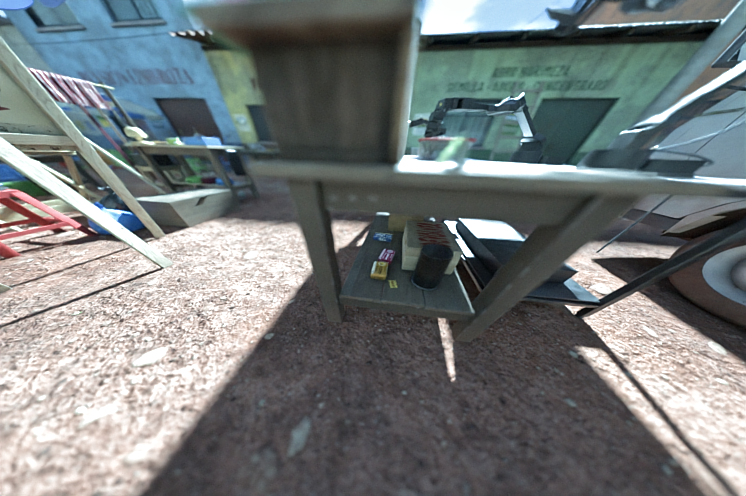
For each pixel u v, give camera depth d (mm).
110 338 613
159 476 360
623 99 3095
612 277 1010
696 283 817
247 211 1886
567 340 652
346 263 1062
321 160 269
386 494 347
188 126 4598
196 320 687
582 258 1190
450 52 3027
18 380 499
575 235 292
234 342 611
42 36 3725
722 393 516
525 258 366
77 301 753
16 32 3745
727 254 767
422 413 458
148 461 375
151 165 1927
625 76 2919
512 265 400
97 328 647
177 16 3228
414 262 670
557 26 416
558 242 306
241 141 4592
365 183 302
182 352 578
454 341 635
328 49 201
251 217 1729
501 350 613
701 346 647
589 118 3365
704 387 529
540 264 344
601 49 2773
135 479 355
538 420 453
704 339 672
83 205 736
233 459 381
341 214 1889
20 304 731
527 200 281
